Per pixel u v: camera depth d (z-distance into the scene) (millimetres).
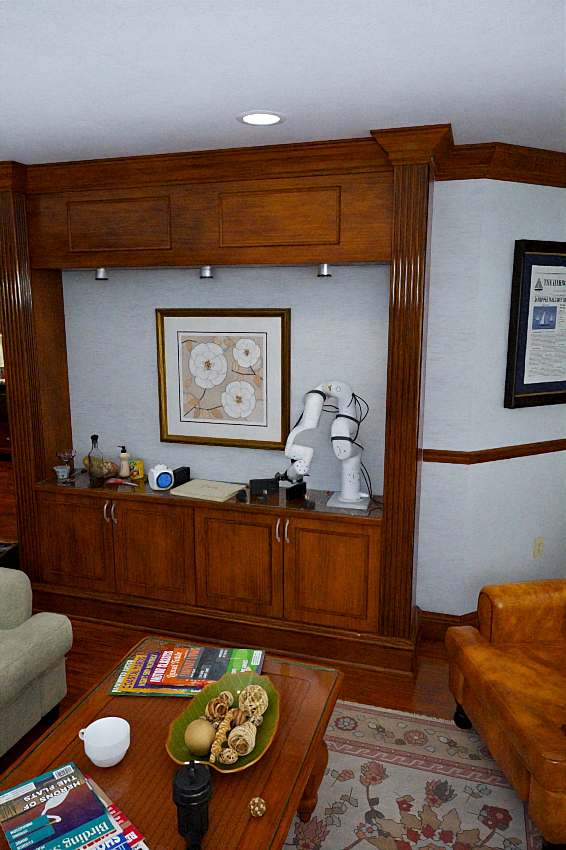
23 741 2546
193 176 2987
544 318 3167
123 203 3142
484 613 2531
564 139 2696
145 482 3536
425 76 1956
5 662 2277
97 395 3696
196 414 3497
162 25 1600
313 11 1524
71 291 3624
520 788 2029
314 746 1756
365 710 2730
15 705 2362
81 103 2213
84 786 1574
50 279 3527
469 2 1480
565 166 2993
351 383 3222
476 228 2914
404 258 2680
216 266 3166
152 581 3379
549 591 2500
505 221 2963
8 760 2440
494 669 2266
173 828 1491
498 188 2911
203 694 1919
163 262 3133
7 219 3249
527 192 2996
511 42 1704
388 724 2639
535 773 1879
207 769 1460
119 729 1746
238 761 1676
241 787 1618
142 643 2303
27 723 2433
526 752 1925
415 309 2707
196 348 3426
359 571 3007
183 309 3388
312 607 3117
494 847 2039
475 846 2042
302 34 1653
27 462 3478
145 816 1527
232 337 3351
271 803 1562
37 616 2610
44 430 3551
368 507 3093
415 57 1806
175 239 3092
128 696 1996
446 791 2274
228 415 3439
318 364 3257
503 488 3258
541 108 2273
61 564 3546
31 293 3386
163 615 3358
